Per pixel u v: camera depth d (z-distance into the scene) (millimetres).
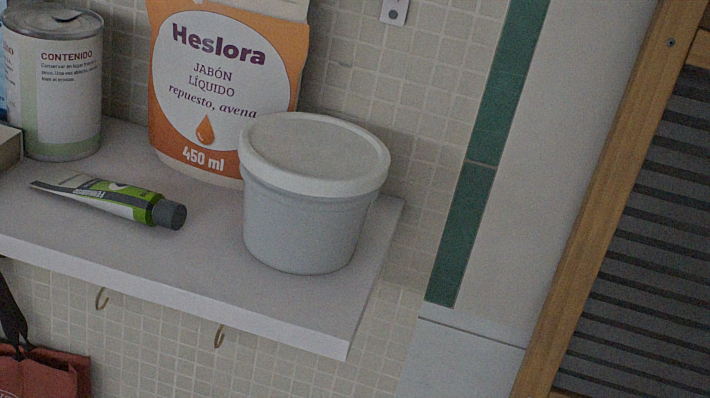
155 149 643
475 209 650
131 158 635
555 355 633
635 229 581
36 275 814
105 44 664
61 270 514
